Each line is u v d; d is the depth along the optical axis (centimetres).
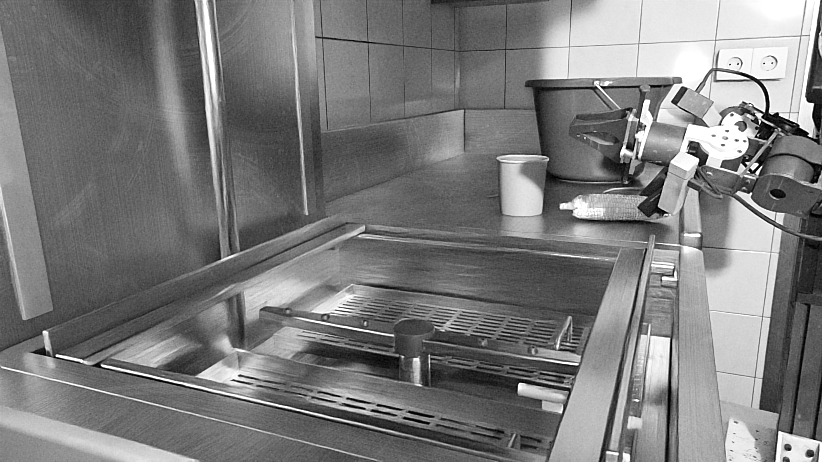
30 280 61.4
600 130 83.9
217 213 81.8
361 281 111.4
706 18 171.3
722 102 174.5
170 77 76.3
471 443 44.8
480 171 165.4
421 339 72.8
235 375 81.3
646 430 67.8
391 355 82.2
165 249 77.8
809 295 93.7
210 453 42.1
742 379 190.1
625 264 82.1
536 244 96.3
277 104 96.8
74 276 66.3
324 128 128.0
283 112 98.5
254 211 93.6
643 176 151.8
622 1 178.7
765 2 165.1
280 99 97.5
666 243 91.7
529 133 197.1
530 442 65.2
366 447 42.3
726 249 183.1
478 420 69.3
